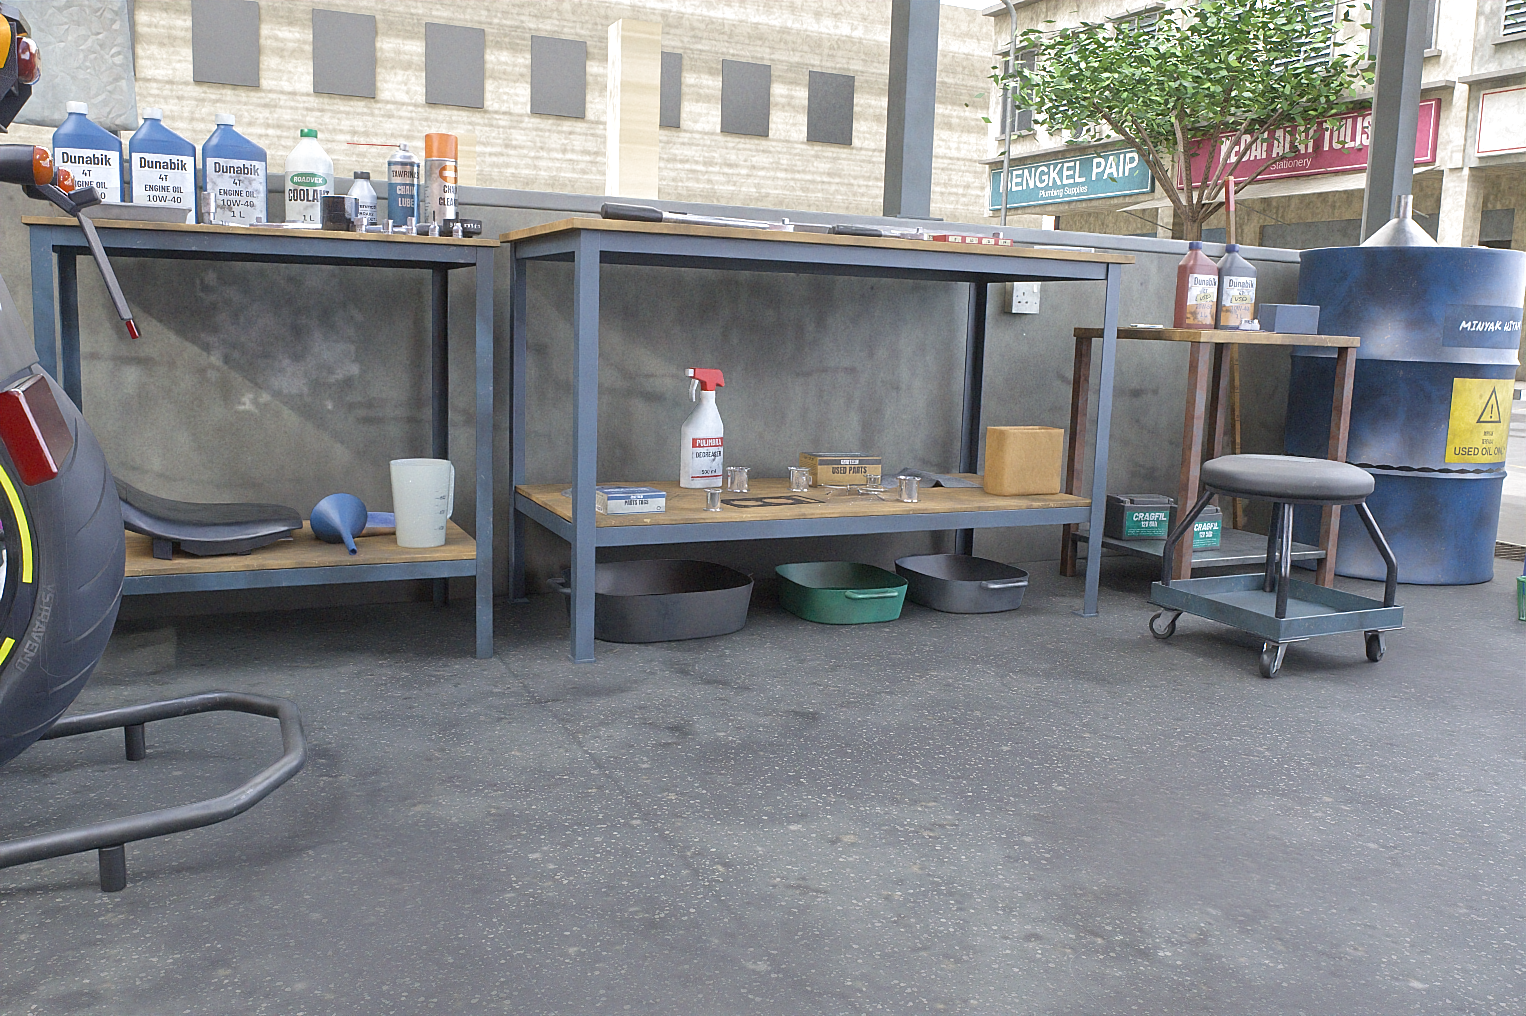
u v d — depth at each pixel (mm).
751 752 1802
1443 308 3102
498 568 2732
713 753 1793
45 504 1357
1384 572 3224
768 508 2439
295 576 2083
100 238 1886
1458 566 3203
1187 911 1340
